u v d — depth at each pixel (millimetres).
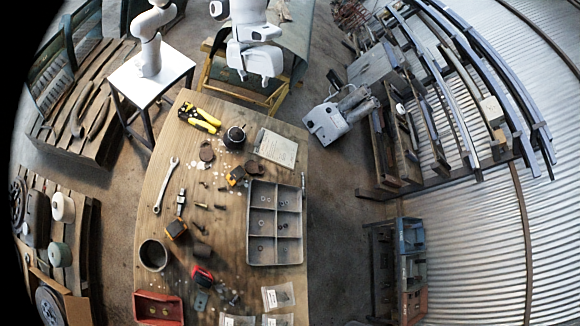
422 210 2367
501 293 1287
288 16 999
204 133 648
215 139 678
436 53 2504
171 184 518
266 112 1889
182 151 571
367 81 2750
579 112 738
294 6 1143
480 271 1575
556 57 850
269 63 381
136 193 879
